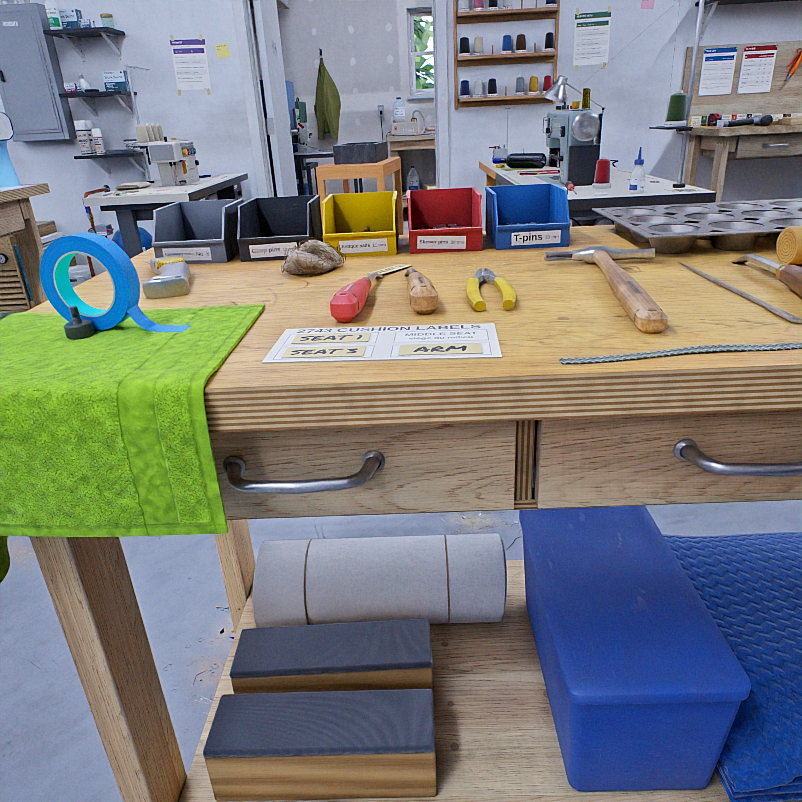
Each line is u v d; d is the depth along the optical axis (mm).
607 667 777
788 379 475
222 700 877
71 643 671
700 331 548
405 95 7023
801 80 3885
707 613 848
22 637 1436
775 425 555
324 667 922
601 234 986
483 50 3795
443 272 800
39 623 1475
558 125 2590
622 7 3753
